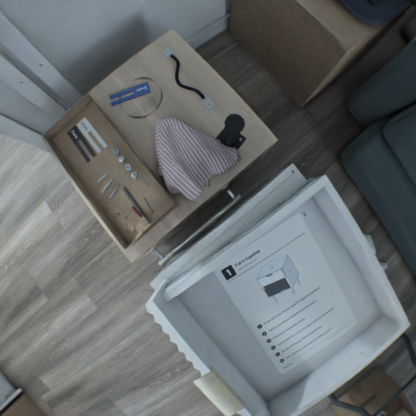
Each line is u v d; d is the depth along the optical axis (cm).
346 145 119.8
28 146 120.4
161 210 68.7
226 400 44.2
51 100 74.4
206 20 107.5
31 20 51.8
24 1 45.2
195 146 64.4
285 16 81.1
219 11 106.8
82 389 116.4
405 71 72.6
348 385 115.9
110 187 68.9
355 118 117.8
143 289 118.1
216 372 46.2
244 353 60.3
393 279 117.6
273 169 119.5
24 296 118.0
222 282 60.8
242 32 111.4
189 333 49.9
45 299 118.0
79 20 63.9
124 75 70.3
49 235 119.0
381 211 109.6
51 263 118.6
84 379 116.6
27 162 120.1
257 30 101.3
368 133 103.4
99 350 117.2
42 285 118.2
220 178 69.3
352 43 70.6
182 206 69.1
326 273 60.8
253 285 60.7
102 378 116.6
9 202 119.6
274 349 60.2
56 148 67.9
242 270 60.9
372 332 57.4
